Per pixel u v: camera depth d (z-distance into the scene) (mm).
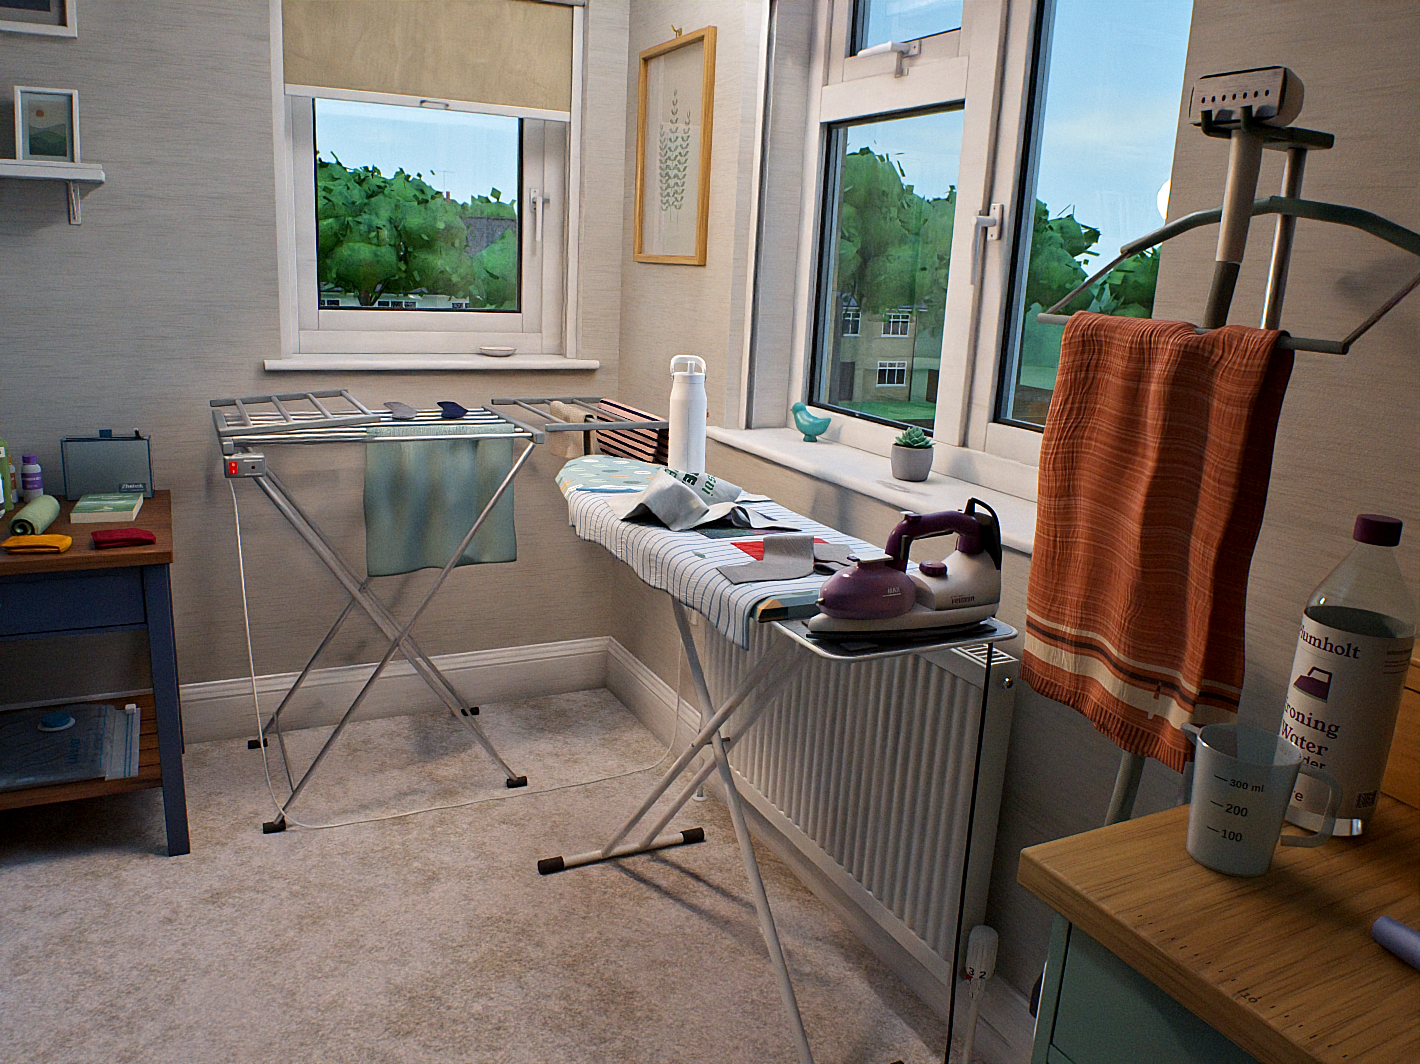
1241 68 1316
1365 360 1204
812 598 1493
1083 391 1204
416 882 2326
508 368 3040
